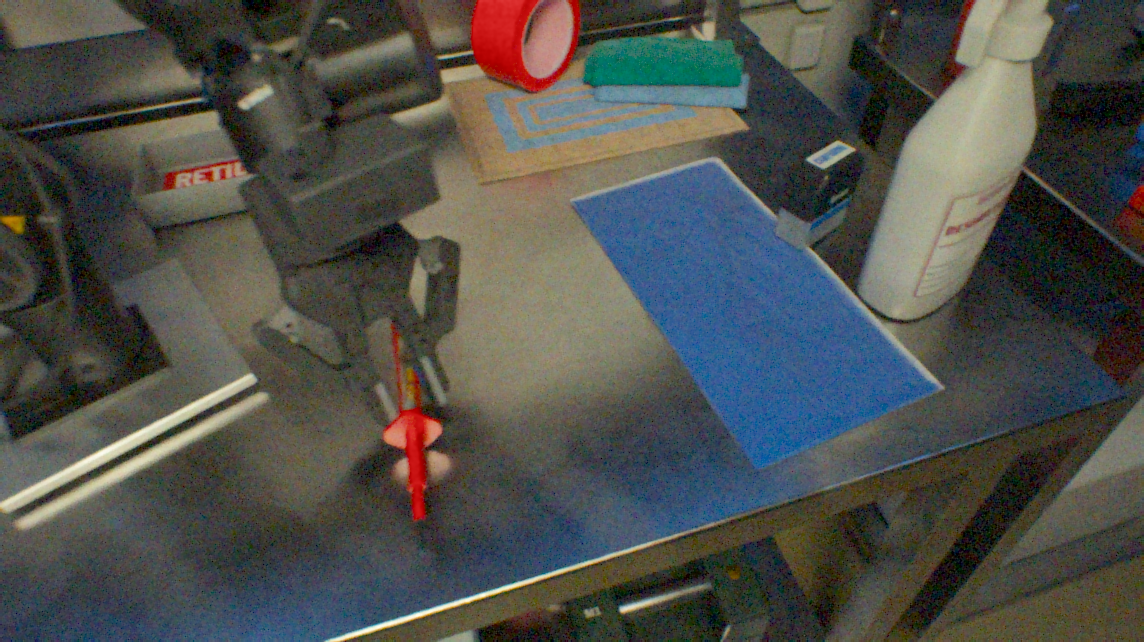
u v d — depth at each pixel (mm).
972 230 494
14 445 469
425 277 589
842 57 1167
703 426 484
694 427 484
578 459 469
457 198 659
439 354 532
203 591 414
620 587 975
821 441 472
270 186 332
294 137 381
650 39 794
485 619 428
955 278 532
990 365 513
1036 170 669
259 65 368
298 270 418
